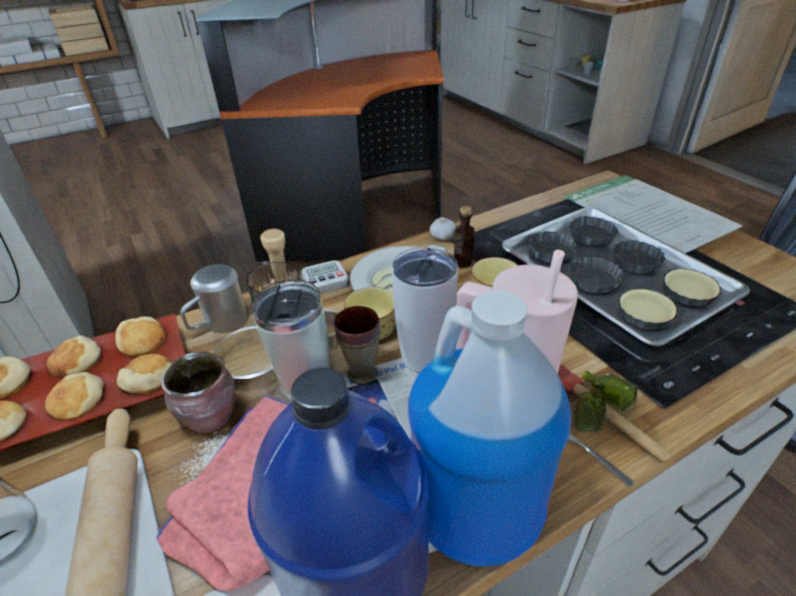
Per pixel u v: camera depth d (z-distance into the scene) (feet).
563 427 1.551
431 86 9.857
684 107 11.097
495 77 12.923
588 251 3.376
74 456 2.293
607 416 2.334
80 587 1.651
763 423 3.000
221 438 2.344
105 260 9.025
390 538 1.330
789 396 2.965
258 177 7.808
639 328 2.796
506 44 12.217
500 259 3.022
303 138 7.446
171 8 11.859
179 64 12.532
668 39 10.619
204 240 9.435
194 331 2.913
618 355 2.651
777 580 4.668
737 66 10.895
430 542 1.901
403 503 1.372
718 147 11.882
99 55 12.430
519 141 12.484
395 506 1.329
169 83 12.641
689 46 10.775
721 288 2.919
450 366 1.749
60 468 2.248
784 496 5.285
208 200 10.629
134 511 2.039
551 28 10.937
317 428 1.224
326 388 1.229
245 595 1.818
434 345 2.461
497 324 1.378
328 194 7.999
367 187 10.862
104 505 1.872
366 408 1.332
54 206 10.630
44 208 10.576
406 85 8.070
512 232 3.590
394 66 8.691
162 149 12.769
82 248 9.351
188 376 2.405
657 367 2.578
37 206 7.027
